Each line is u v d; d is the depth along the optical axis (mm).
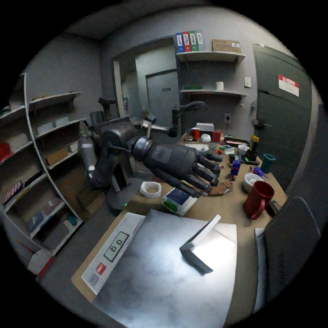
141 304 77
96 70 1037
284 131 728
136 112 3442
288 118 623
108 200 1107
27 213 458
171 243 187
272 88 569
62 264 498
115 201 1092
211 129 961
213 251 129
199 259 123
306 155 625
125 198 1130
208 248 136
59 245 632
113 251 186
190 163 205
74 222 922
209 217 294
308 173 73
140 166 2292
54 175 872
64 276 387
